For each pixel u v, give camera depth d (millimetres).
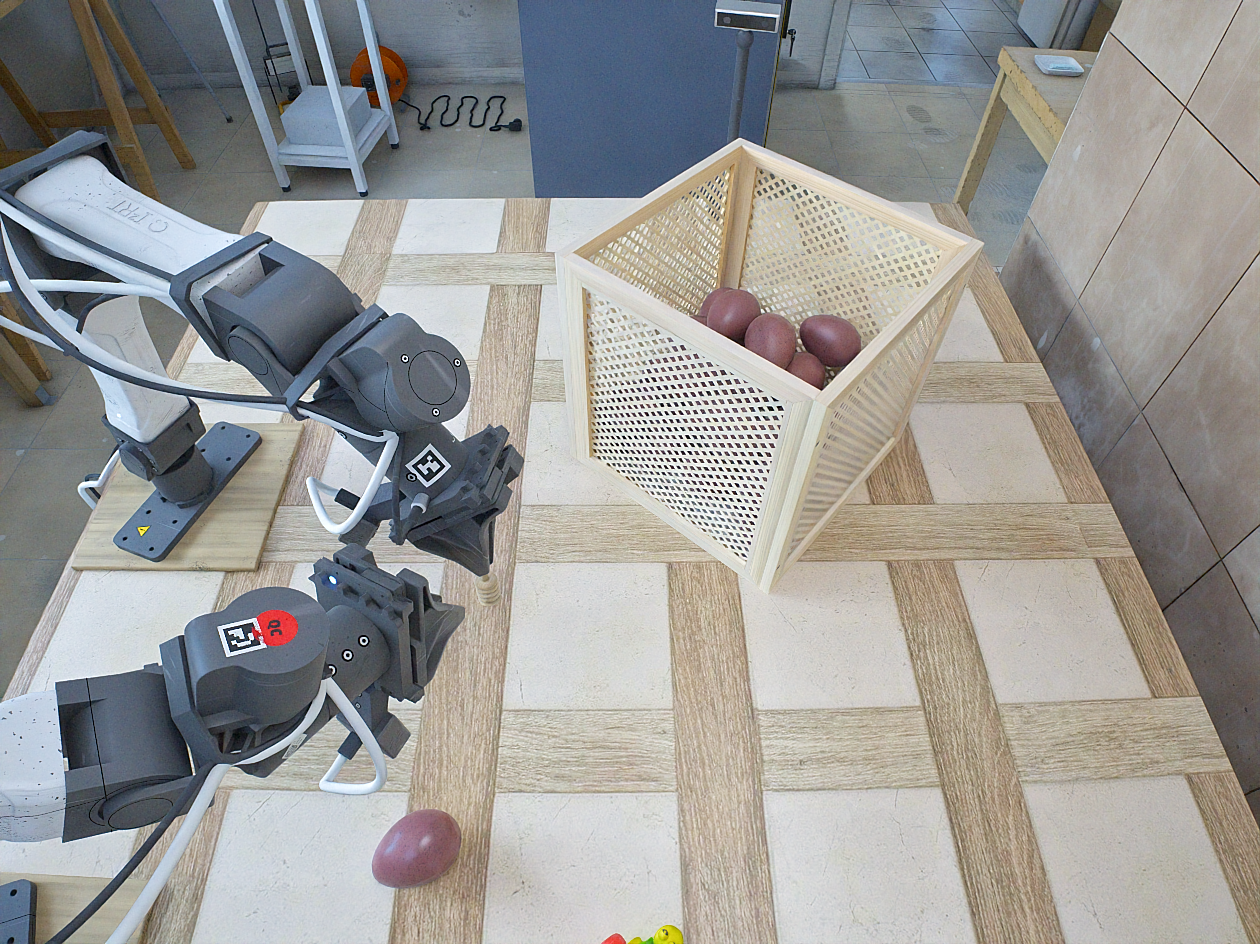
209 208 2552
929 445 962
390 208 1286
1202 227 934
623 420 822
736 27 1043
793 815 682
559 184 2035
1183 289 971
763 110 1763
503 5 2893
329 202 1298
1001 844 665
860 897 639
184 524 852
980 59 3389
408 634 502
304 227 1250
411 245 1218
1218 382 911
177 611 803
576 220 1265
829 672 770
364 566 506
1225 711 888
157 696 415
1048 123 1436
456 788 694
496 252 1207
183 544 847
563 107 1862
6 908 601
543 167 2005
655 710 743
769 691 757
